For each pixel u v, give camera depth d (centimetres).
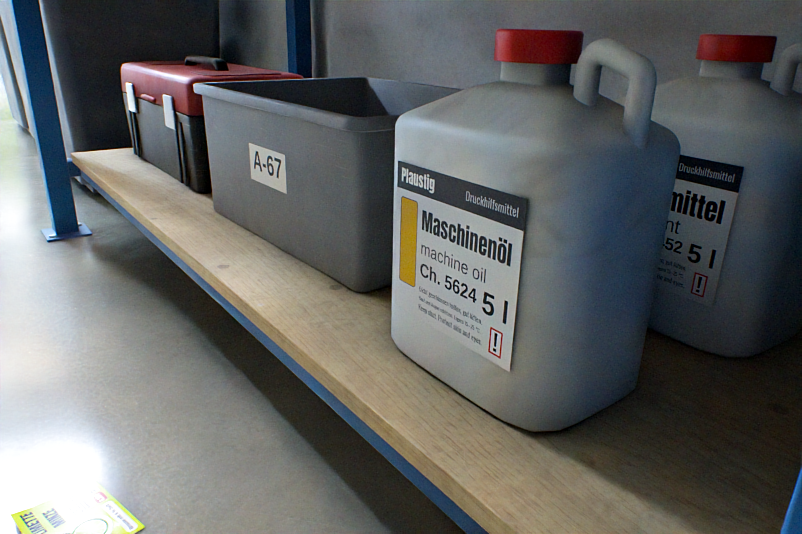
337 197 61.9
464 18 111.6
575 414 42.3
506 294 39.7
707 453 40.6
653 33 83.8
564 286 38.0
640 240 40.4
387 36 130.7
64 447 66.2
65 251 121.4
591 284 38.6
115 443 67.0
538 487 37.2
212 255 72.6
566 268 37.5
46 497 59.2
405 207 46.7
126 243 126.6
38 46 116.5
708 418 44.3
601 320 40.5
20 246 123.4
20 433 68.2
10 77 227.4
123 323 93.4
